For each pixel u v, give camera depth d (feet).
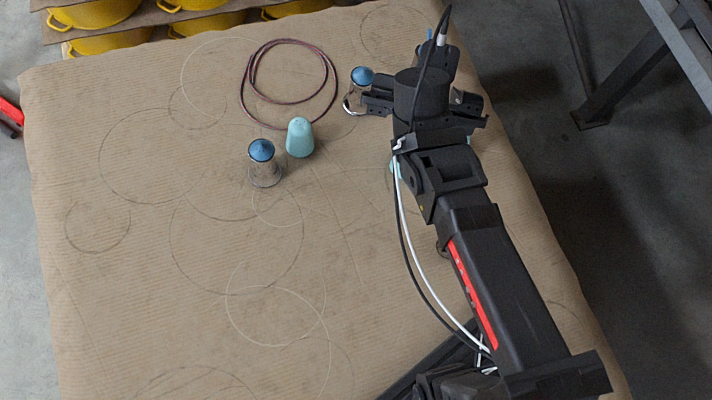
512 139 6.536
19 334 5.020
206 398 2.721
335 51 3.650
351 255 3.108
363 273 3.075
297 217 3.157
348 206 3.223
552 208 6.236
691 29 5.095
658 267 6.109
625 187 6.470
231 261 3.009
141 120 3.276
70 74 3.339
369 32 3.748
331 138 3.388
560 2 6.681
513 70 6.948
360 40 3.712
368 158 3.365
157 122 3.284
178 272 2.949
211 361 2.793
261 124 3.351
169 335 2.817
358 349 2.908
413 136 1.857
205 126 3.313
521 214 3.344
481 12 7.267
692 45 5.014
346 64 3.620
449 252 1.719
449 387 2.036
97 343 2.758
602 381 1.366
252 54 3.560
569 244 6.084
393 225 3.211
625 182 6.498
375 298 3.028
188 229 3.050
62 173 3.086
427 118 1.858
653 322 5.843
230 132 3.318
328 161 3.323
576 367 1.378
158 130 3.264
